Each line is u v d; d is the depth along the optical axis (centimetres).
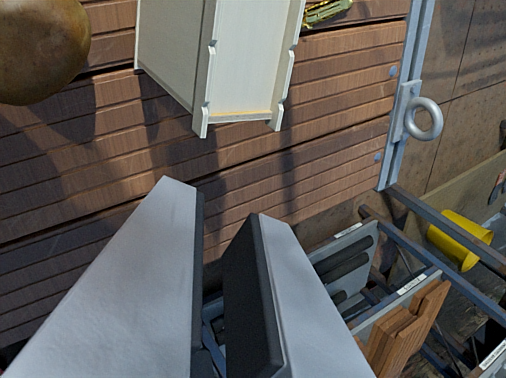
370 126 54.9
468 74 180.3
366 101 51.7
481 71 186.3
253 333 5.2
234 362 5.4
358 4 42.8
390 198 194.6
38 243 35.7
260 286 5.7
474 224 174.3
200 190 43.6
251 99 23.7
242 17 20.7
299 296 5.7
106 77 32.2
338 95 48.4
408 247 158.1
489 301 130.2
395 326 126.1
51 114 30.9
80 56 24.3
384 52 49.0
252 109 24.1
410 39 50.4
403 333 118.7
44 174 33.0
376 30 46.3
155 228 5.4
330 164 54.0
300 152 49.4
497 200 231.9
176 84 25.0
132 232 5.1
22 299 37.6
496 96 209.5
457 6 150.2
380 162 61.1
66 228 36.9
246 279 6.2
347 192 59.8
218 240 49.2
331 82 46.4
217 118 22.6
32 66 22.2
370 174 60.9
